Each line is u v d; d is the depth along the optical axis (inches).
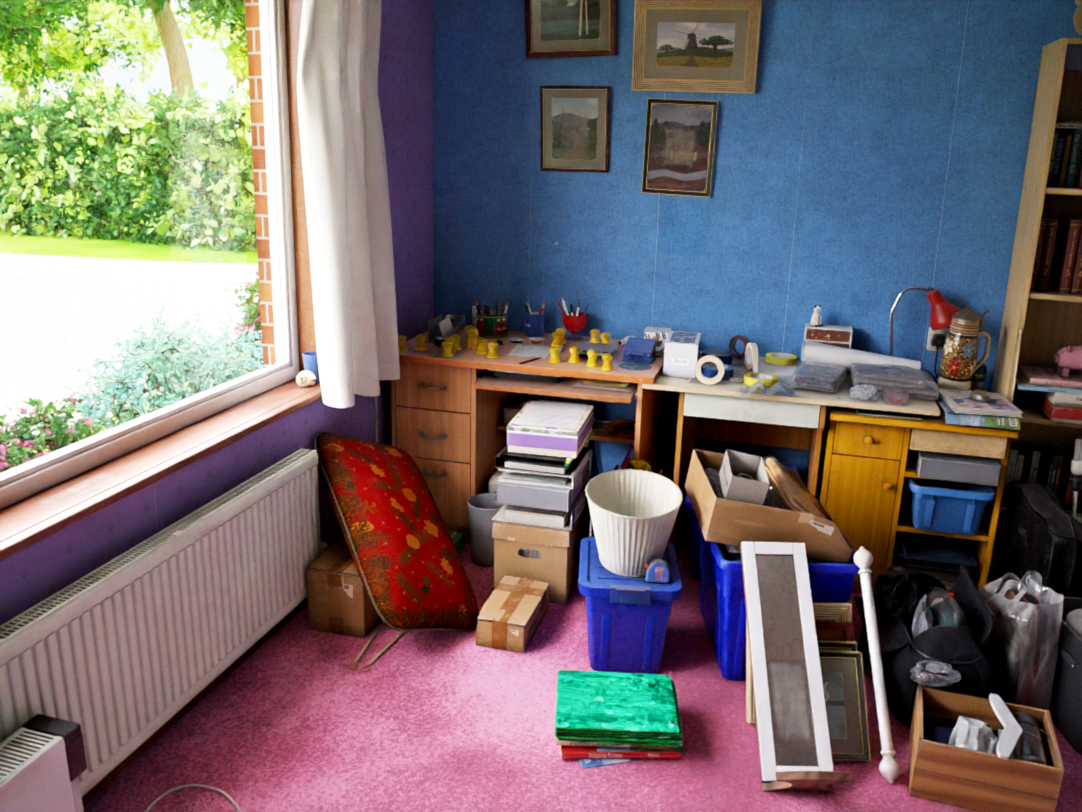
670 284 146.39
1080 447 121.83
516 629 111.83
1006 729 87.88
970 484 130.09
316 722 98.00
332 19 106.35
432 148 150.73
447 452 139.03
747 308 144.11
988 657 100.56
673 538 132.57
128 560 85.18
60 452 86.23
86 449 88.72
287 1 113.37
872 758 94.36
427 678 106.91
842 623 99.43
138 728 86.01
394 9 132.03
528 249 151.17
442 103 148.77
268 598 106.60
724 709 102.36
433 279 156.77
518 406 148.04
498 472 143.58
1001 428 116.48
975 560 124.83
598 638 107.25
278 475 106.58
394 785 88.66
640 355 134.38
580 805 86.70
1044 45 124.08
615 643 107.34
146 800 85.28
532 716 100.22
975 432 116.89
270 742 94.45
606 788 89.13
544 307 150.21
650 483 115.88
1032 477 133.82
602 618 106.14
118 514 86.12
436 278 156.79
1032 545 113.23
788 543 101.85
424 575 113.26
